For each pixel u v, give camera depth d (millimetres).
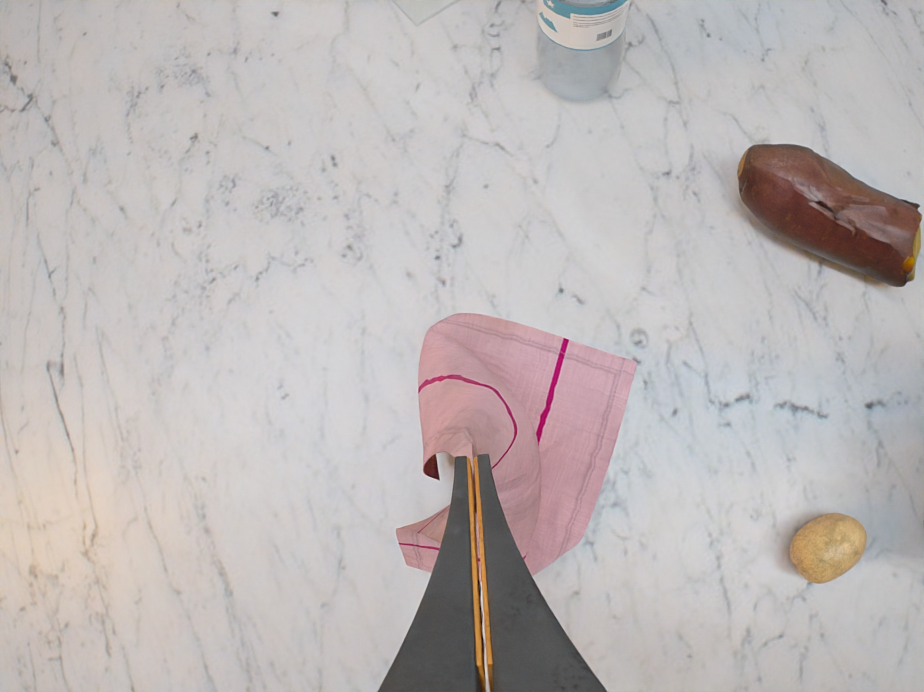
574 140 457
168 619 437
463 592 152
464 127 469
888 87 434
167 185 494
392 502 431
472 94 473
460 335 436
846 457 397
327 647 421
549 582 410
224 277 474
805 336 414
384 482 434
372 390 445
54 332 487
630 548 407
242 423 453
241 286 471
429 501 429
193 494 450
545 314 439
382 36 492
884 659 370
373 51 490
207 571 439
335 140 481
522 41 476
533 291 443
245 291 470
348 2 502
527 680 128
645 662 394
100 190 503
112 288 486
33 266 501
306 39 501
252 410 454
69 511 460
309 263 467
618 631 399
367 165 474
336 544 431
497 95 470
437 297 450
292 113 490
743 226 432
